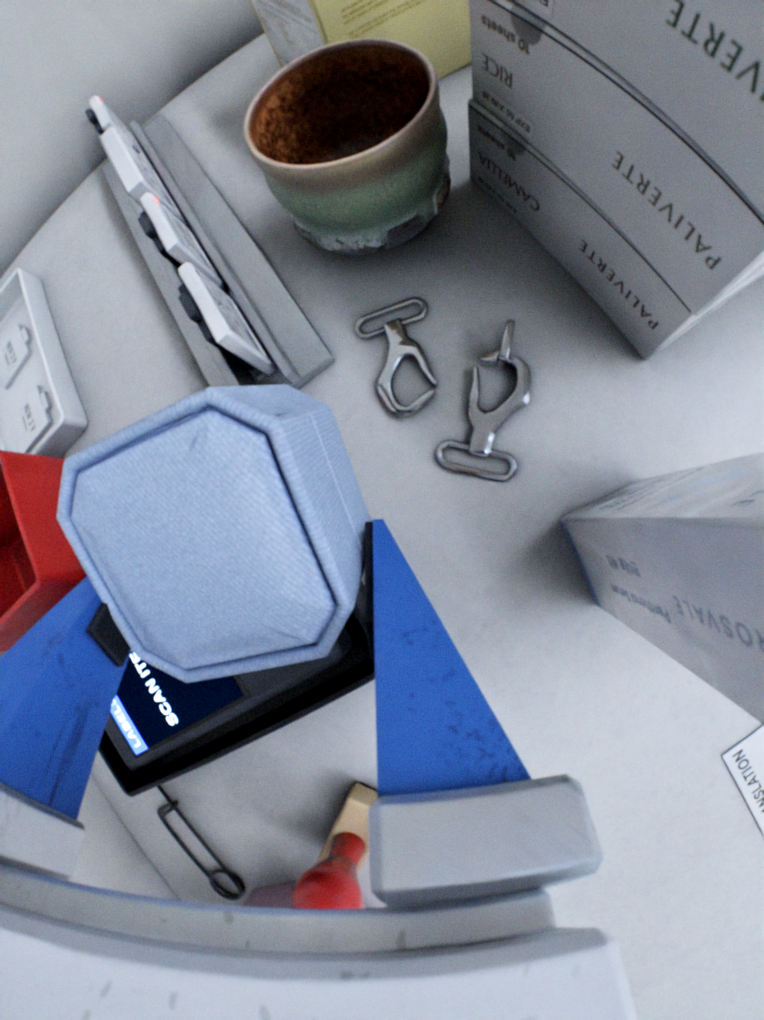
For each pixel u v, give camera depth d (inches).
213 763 7.75
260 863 7.67
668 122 2.65
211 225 7.19
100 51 5.84
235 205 7.33
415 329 6.73
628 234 4.29
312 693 7.05
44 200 8.35
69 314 8.27
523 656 6.56
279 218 7.15
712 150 2.47
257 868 7.69
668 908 6.06
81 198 8.27
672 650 3.51
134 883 7.65
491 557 6.62
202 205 7.23
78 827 2.27
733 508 2.04
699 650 2.88
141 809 8.26
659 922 6.09
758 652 1.99
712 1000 5.77
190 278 5.44
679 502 2.98
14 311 8.56
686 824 6.03
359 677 6.24
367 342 6.89
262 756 7.51
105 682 3.01
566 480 6.36
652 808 6.16
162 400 7.70
